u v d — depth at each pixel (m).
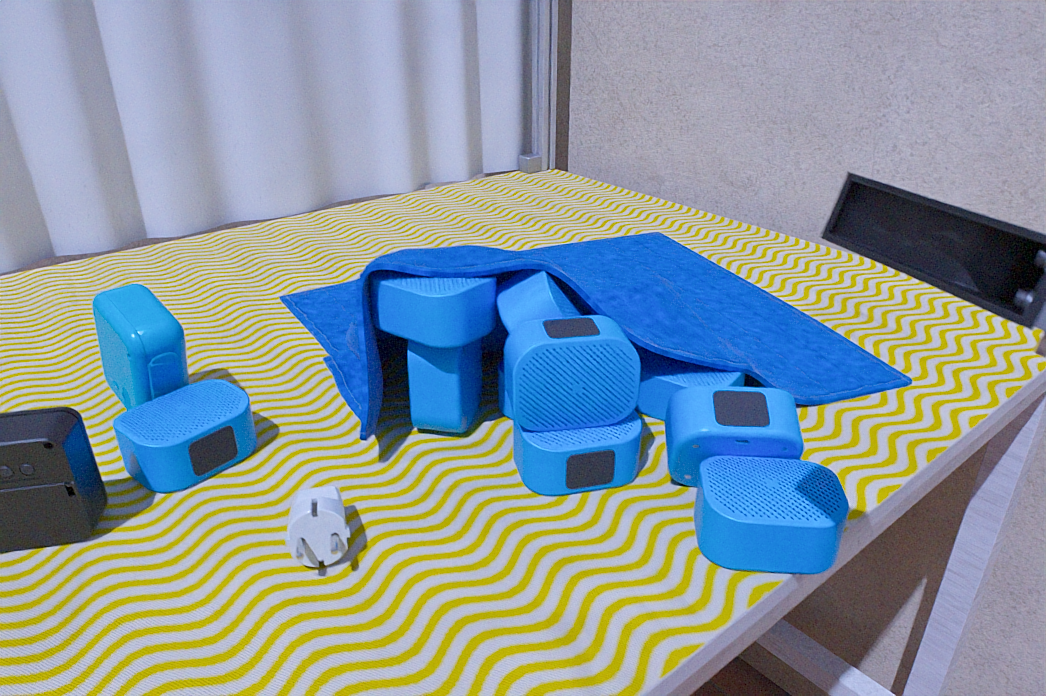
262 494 0.515
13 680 0.379
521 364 0.480
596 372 0.491
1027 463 0.822
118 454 0.556
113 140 0.921
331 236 0.996
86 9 0.855
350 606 0.426
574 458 0.500
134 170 0.949
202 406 0.536
